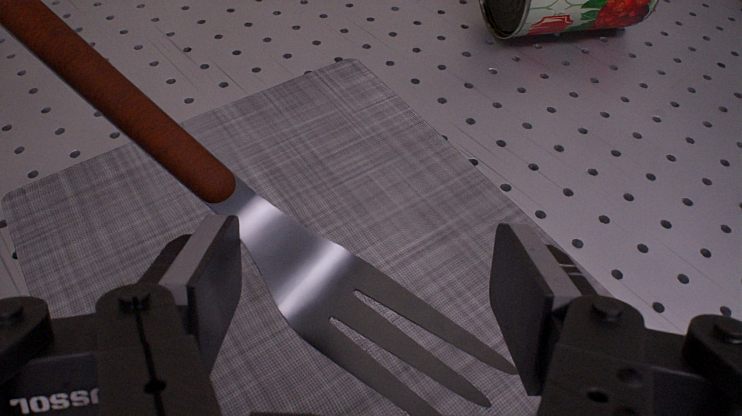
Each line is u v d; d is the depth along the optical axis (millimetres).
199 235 115
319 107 348
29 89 353
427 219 294
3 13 155
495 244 133
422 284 268
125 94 143
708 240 293
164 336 79
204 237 115
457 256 279
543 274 104
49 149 318
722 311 270
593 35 417
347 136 332
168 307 86
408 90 364
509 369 110
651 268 280
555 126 347
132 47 385
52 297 255
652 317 262
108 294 89
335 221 291
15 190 296
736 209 308
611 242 290
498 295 128
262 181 307
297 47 390
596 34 418
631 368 66
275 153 321
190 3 424
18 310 81
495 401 232
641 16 392
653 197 312
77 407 84
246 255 275
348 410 228
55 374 81
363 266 140
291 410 227
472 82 372
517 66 386
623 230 296
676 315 263
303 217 292
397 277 270
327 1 431
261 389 232
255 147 323
